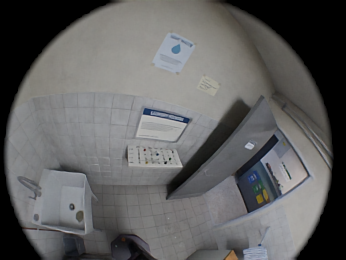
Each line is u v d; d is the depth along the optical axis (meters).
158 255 1.069
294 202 0.476
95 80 0.442
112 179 1.453
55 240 0.339
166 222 1.535
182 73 0.582
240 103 0.877
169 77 0.594
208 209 1.989
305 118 0.380
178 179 2.013
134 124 0.842
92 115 0.636
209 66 0.542
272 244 0.507
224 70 0.567
